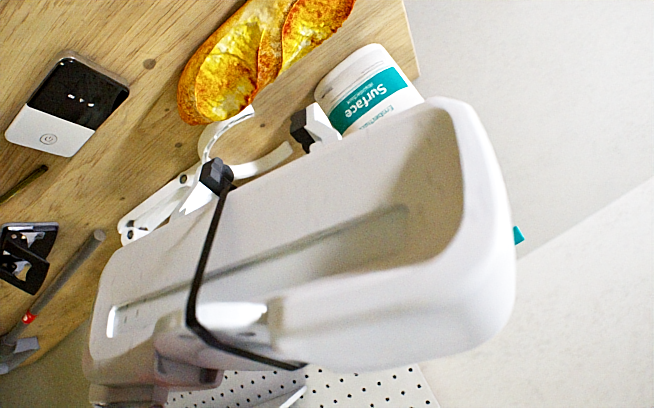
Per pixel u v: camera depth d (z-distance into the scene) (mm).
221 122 344
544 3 430
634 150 369
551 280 392
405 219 89
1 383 908
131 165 344
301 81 365
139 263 145
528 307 399
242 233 117
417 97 333
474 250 65
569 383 366
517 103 433
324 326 70
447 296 63
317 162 116
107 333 130
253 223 117
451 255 67
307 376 477
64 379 752
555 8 423
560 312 383
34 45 183
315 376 472
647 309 343
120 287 143
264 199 121
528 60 432
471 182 76
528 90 428
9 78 190
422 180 90
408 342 79
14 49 177
